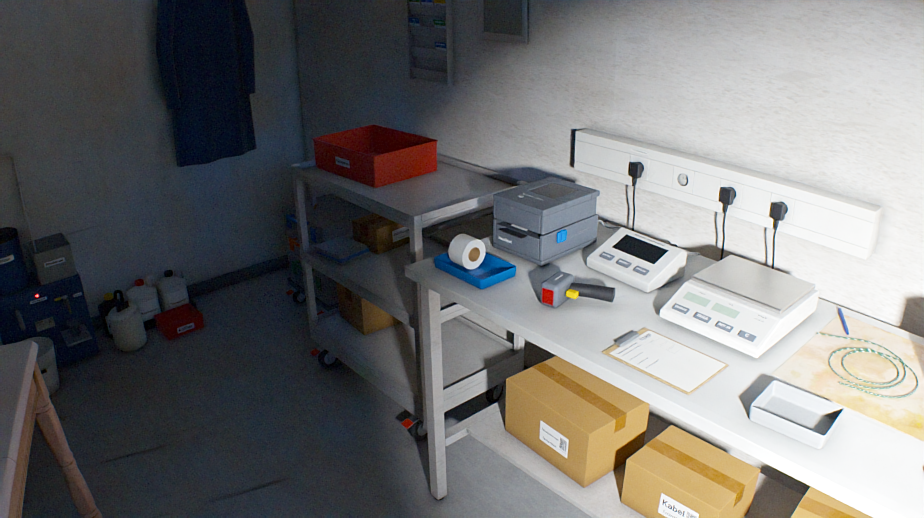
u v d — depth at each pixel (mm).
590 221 2050
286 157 3837
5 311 2781
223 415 2742
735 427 1287
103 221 3251
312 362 3110
